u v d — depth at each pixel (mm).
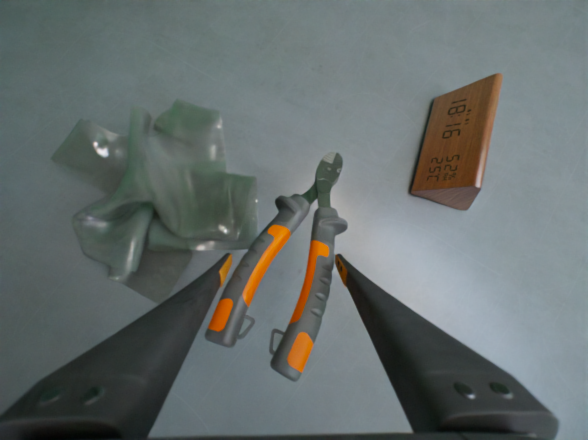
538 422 61
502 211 329
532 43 377
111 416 59
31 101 324
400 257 312
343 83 350
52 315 282
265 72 347
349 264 156
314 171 326
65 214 302
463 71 363
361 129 339
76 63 336
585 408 292
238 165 323
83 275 291
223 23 358
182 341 93
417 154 337
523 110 356
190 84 339
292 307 296
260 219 312
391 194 326
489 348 298
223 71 345
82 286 289
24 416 57
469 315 304
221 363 282
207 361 281
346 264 156
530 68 369
